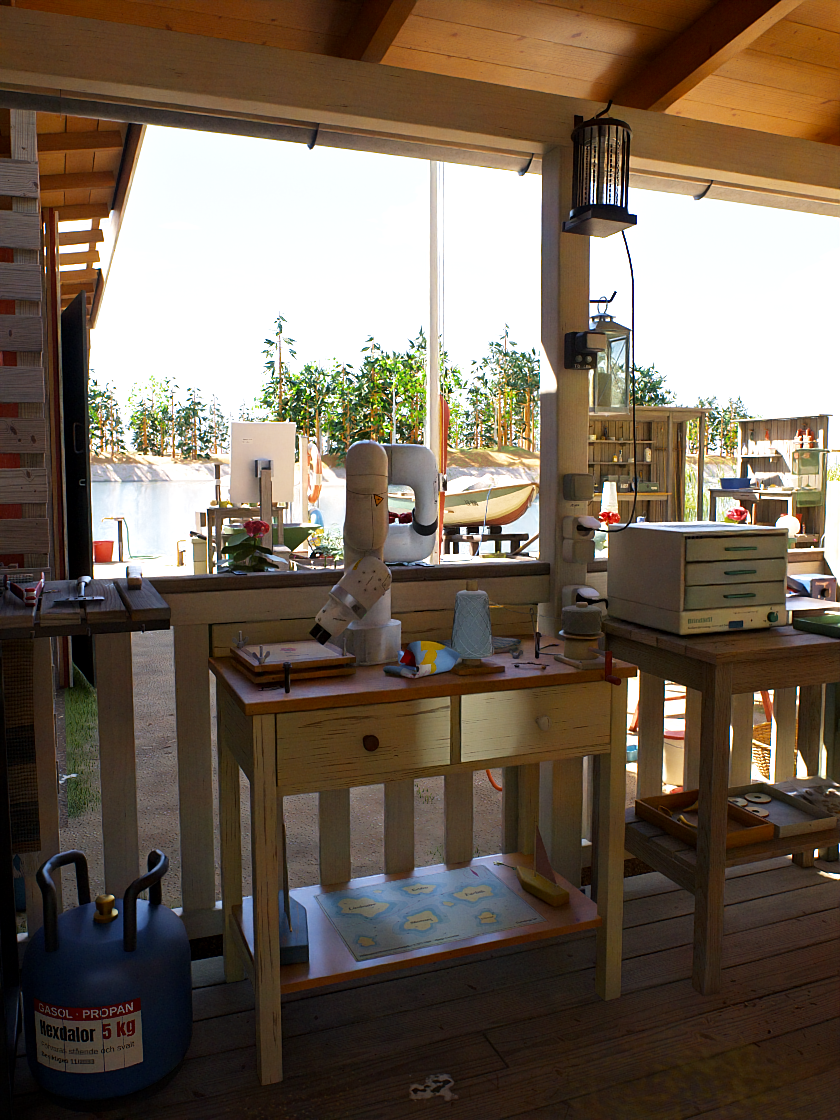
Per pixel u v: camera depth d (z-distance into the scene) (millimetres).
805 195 2914
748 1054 1724
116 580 1889
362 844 2729
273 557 2164
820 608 2409
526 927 1871
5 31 1700
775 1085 1633
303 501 11388
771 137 2371
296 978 1681
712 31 2030
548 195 2190
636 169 2675
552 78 2300
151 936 1629
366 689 1659
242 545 2141
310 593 2027
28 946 1627
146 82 1801
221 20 1992
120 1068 1552
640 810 2221
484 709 1745
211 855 2003
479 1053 1737
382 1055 1736
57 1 1890
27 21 1712
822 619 2129
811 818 2200
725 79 2336
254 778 1590
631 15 2045
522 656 1950
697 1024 1823
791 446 12151
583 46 2162
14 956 1776
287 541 8678
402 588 2107
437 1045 1762
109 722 1901
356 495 1668
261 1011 1629
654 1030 1805
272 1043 1641
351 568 1684
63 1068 1541
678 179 2733
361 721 1655
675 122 2259
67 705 4344
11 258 4427
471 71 2251
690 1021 1833
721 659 1832
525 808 2220
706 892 1902
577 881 2322
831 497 2525
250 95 1877
